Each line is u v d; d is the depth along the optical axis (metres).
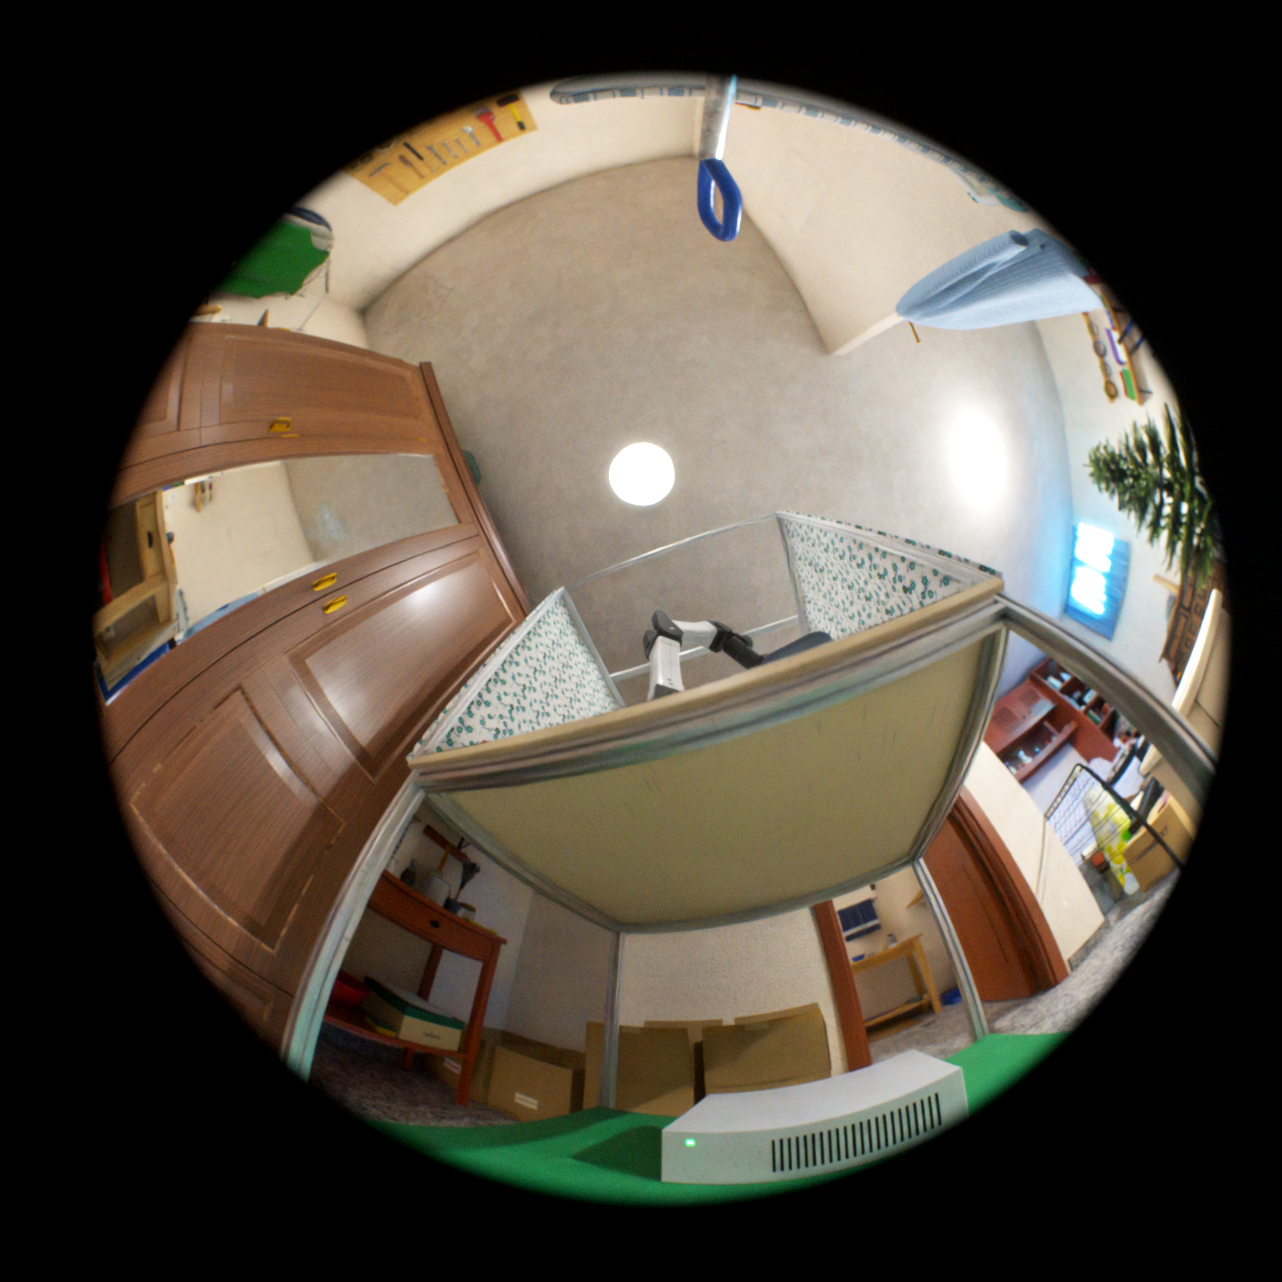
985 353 0.847
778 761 0.370
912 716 0.345
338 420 0.497
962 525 1.500
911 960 0.992
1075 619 1.526
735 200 0.133
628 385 1.284
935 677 0.318
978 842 0.769
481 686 0.646
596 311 1.070
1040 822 0.572
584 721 0.359
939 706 0.340
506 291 0.944
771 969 0.756
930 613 0.282
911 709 0.339
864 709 0.336
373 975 0.362
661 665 0.620
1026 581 1.620
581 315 1.078
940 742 0.375
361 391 0.567
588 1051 0.371
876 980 1.035
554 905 1.303
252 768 0.216
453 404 1.259
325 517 0.498
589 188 0.530
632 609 1.826
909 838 0.530
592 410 1.342
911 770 0.400
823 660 0.306
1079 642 0.136
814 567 1.053
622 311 1.077
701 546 1.664
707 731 0.305
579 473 1.491
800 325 1.069
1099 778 0.274
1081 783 0.887
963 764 0.366
